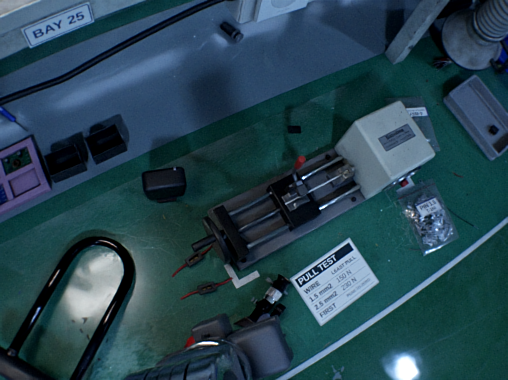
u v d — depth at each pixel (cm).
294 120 90.6
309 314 78.3
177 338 73.6
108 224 78.0
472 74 103.7
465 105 98.8
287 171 84.3
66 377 68.3
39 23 34.9
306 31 99.1
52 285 69.0
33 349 68.8
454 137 96.0
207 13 96.6
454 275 170.9
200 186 83.0
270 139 88.3
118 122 84.7
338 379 151.1
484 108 99.6
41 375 61.1
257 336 37.5
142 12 94.1
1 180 75.8
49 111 83.3
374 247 84.3
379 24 103.7
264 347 37.3
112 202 79.4
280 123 89.9
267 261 80.3
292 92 92.7
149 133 85.0
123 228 78.2
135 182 81.3
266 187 82.6
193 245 68.8
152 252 77.7
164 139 85.0
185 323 74.6
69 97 84.9
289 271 80.4
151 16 94.1
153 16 94.2
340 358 153.7
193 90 89.5
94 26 91.1
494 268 174.8
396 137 75.6
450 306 166.3
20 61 85.8
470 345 162.2
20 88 83.9
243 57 93.9
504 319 168.0
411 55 101.9
